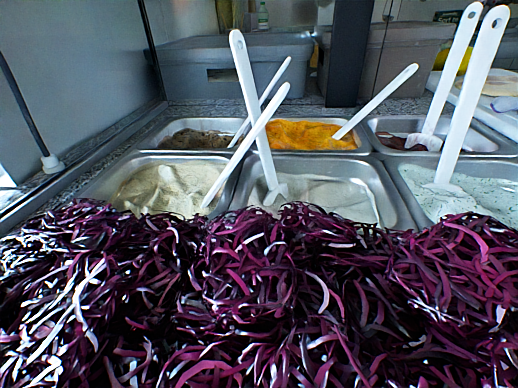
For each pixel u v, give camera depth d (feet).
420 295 0.480
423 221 0.781
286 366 0.336
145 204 1.097
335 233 0.592
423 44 1.575
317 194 1.135
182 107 1.855
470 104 0.910
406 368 0.335
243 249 0.496
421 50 1.618
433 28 1.517
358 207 1.036
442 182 1.043
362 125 1.430
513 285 0.461
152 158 1.233
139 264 0.558
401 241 0.586
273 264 0.477
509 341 0.357
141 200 1.138
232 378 0.377
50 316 0.411
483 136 1.262
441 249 0.507
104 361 0.397
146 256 0.600
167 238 0.635
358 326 0.459
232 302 0.403
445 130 1.501
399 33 1.542
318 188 1.144
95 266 0.485
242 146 0.858
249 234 0.553
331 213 0.651
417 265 0.486
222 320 0.400
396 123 1.528
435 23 1.683
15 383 0.360
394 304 0.509
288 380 0.342
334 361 0.344
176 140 1.626
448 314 0.415
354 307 0.475
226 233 0.541
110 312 0.439
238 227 0.552
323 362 0.361
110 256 0.486
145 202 1.117
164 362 0.413
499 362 0.355
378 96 1.311
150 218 0.709
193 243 0.614
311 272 0.524
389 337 0.453
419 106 1.655
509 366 0.367
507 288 0.444
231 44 0.838
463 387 0.353
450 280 0.450
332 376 0.341
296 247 0.579
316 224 0.599
